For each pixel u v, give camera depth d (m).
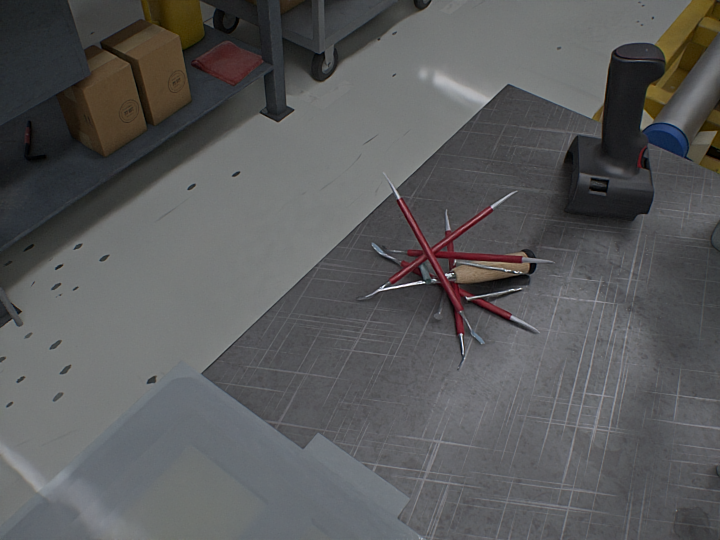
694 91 1.219
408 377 0.576
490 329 0.612
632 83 0.614
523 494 0.512
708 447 0.542
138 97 1.785
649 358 0.596
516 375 0.581
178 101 1.917
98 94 1.673
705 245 0.688
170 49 1.798
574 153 0.714
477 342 0.602
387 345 0.597
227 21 2.531
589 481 0.520
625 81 0.614
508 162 0.763
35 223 1.631
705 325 0.622
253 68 2.077
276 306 0.621
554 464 0.529
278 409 0.553
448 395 0.566
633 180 0.677
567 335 0.610
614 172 0.681
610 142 0.670
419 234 0.611
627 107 0.634
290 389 0.565
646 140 0.669
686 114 1.174
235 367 0.578
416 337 0.604
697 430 0.551
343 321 0.612
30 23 1.427
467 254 0.607
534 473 0.524
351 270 0.652
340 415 0.551
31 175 1.741
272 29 2.007
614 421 0.555
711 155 1.713
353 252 0.667
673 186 0.746
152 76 1.788
